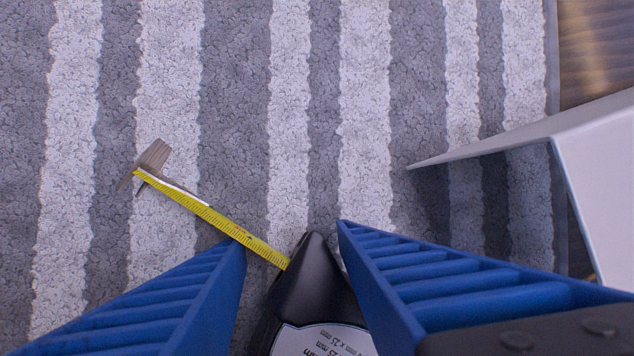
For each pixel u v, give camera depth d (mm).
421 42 207
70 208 164
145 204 171
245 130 183
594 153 112
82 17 172
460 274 96
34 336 158
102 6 174
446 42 211
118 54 174
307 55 193
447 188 203
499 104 215
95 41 172
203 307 90
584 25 237
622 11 245
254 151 183
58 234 163
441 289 85
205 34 183
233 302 126
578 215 110
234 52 185
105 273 165
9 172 161
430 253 106
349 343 139
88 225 165
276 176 184
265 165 184
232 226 154
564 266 215
